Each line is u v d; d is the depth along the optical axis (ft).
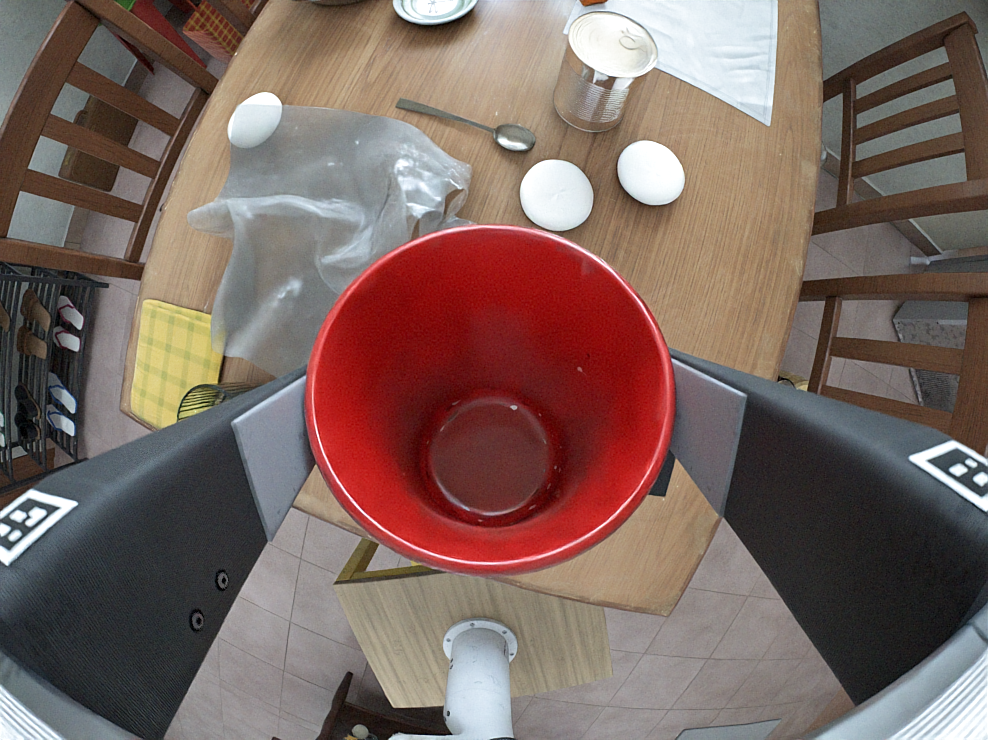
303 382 0.296
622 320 0.333
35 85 0.756
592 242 1.288
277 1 1.197
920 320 3.197
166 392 1.309
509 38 1.226
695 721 4.186
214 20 2.677
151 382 1.307
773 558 0.169
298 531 3.925
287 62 1.228
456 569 0.242
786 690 4.177
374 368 0.372
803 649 4.105
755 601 4.007
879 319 3.735
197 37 2.798
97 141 1.294
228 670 4.129
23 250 1.084
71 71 0.915
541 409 0.590
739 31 1.203
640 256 1.290
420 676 2.078
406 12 1.172
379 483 0.317
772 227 1.277
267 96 1.177
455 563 0.242
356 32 1.220
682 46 1.217
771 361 1.315
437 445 0.586
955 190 1.003
